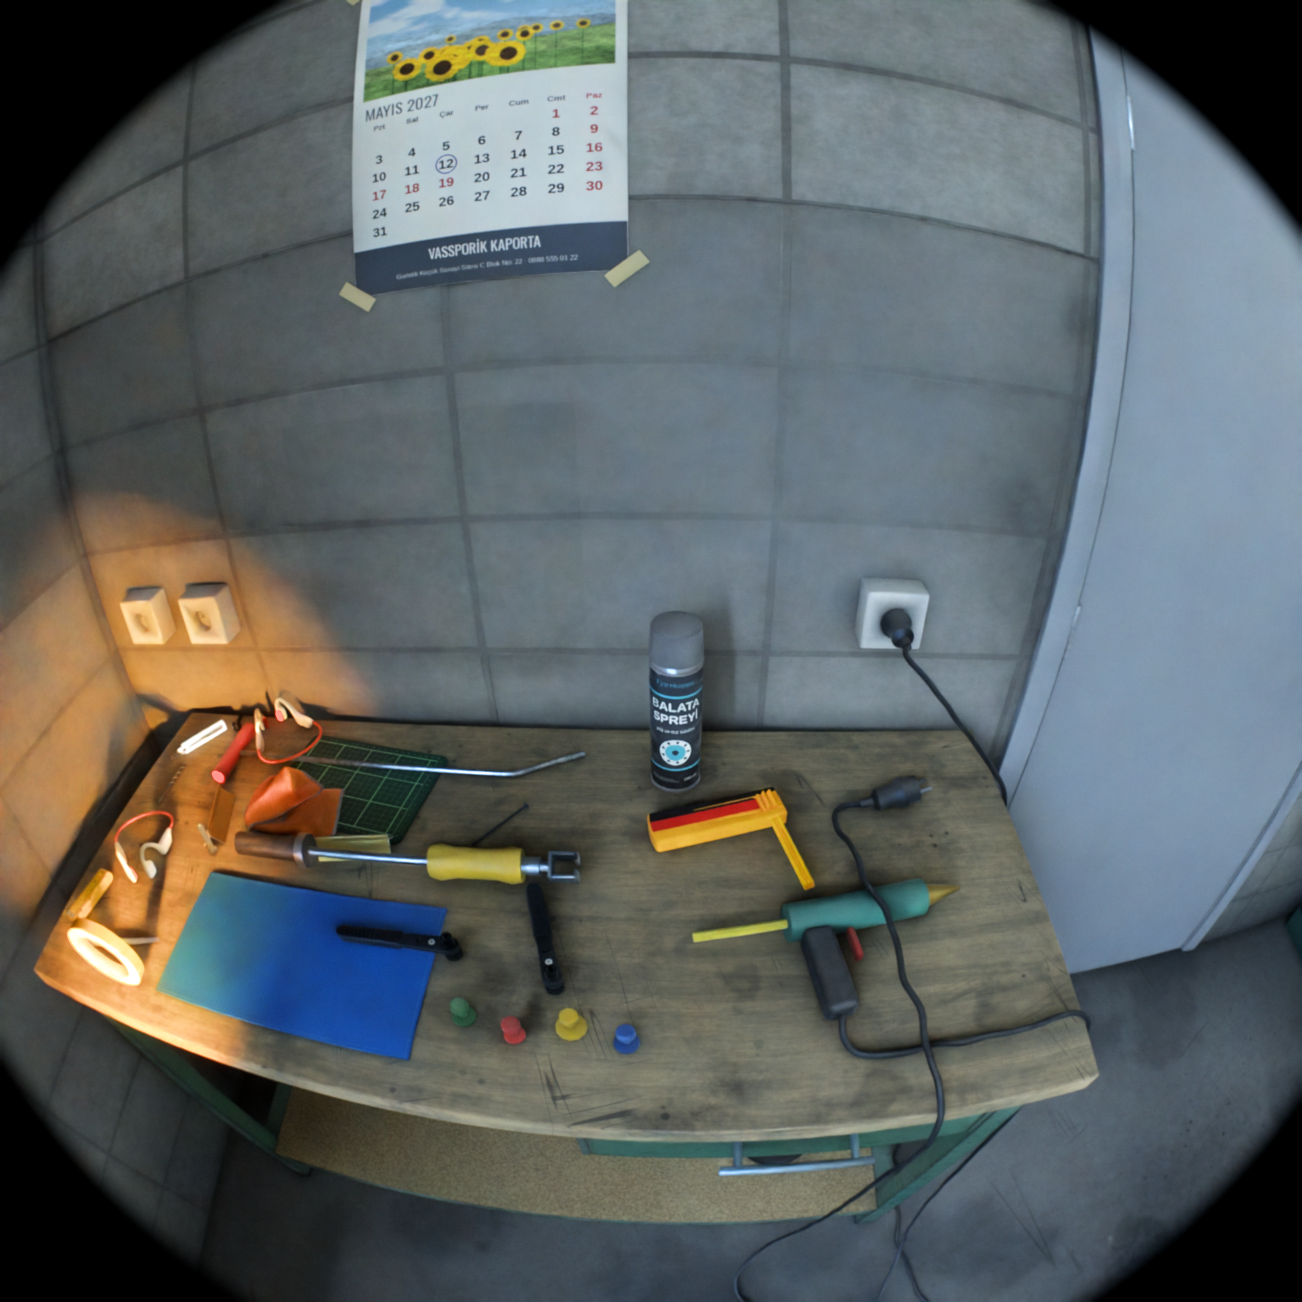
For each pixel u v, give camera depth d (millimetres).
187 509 870
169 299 686
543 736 1027
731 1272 965
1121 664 979
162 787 895
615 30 526
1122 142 525
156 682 1053
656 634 811
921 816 879
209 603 907
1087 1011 1410
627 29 527
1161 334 685
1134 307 672
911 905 718
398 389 788
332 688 1043
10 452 665
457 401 799
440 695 1043
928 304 711
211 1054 560
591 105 588
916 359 752
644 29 527
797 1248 1004
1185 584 892
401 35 508
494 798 917
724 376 779
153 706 1085
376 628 980
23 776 740
